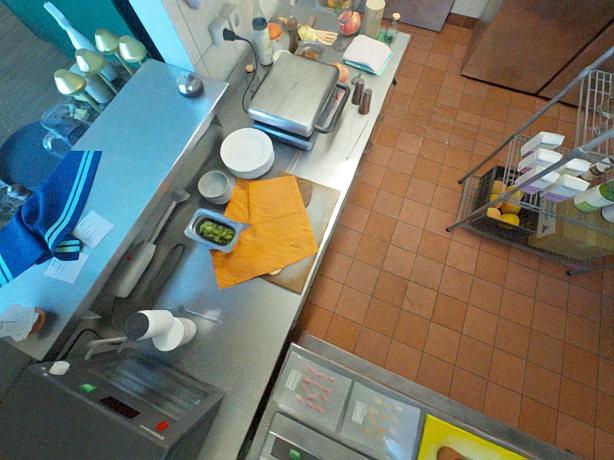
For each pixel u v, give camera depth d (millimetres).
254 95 929
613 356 1510
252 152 908
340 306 1636
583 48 1766
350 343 1563
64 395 456
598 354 1516
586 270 1547
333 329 1592
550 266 1690
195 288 809
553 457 1203
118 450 428
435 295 1645
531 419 1417
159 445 429
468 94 2183
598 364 1499
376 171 1954
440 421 671
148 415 489
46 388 461
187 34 780
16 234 684
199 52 851
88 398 459
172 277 822
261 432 680
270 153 889
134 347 756
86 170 747
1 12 2675
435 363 1518
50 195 713
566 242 1437
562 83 1968
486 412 1432
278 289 802
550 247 1541
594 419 1411
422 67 2294
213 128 1013
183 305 792
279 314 777
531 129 2050
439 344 1551
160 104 825
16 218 679
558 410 1429
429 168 1953
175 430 481
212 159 966
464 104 2147
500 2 1783
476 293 1644
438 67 2290
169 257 844
